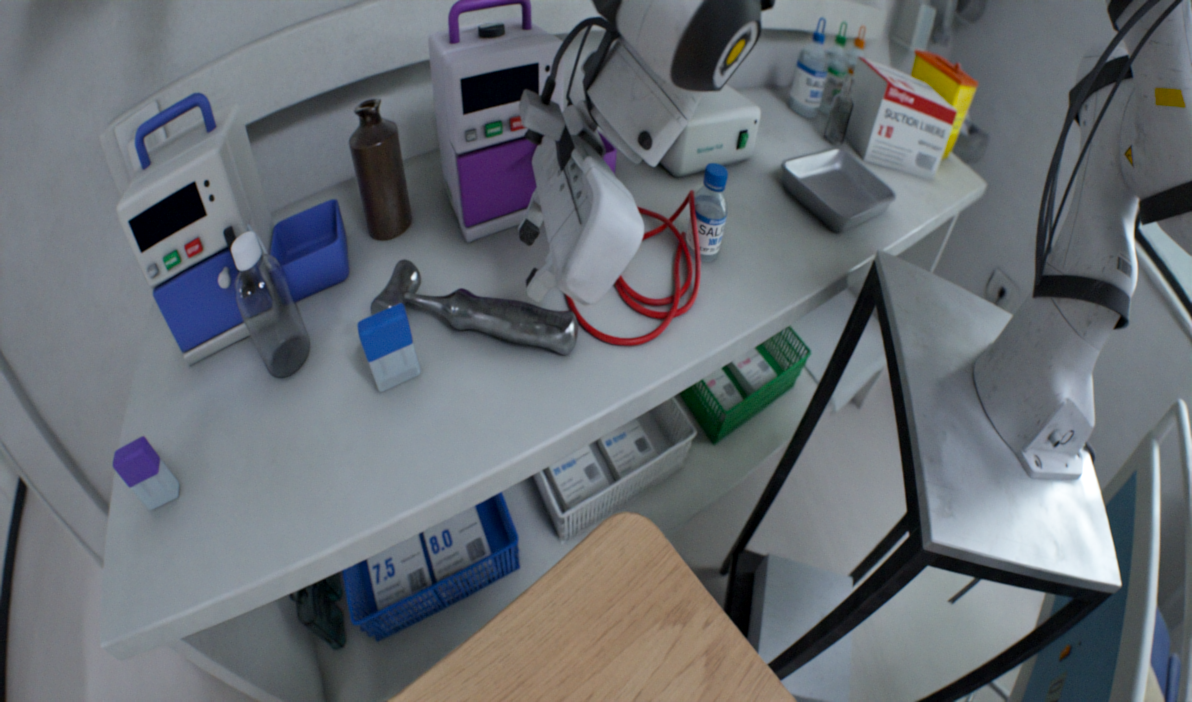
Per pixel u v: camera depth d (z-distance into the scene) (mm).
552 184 415
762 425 1152
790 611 920
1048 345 318
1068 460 346
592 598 368
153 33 358
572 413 428
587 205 358
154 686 754
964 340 475
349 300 501
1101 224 241
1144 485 403
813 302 578
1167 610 545
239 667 437
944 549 314
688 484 1040
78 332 441
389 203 547
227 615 289
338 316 484
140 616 239
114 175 376
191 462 345
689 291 545
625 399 443
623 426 1080
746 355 1250
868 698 979
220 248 381
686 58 249
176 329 383
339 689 694
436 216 612
